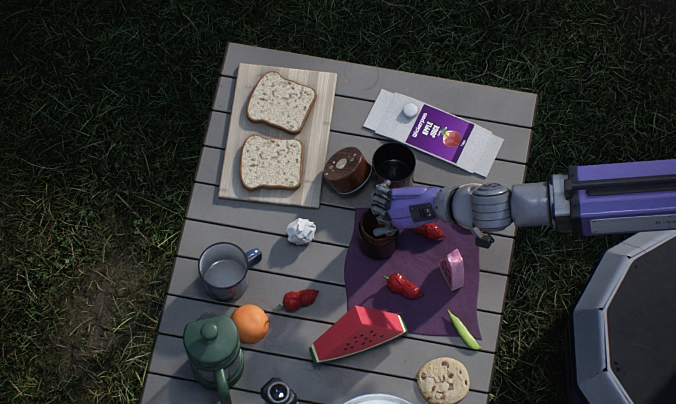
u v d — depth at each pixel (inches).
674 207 106.20
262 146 122.95
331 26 159.00
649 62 157.40
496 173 123.08
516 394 145.04
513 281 149.04
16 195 152.42
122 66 157.30
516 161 123.48
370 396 115.84
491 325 118.57
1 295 148.71
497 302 119.23
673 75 156.86
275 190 122.16
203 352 110.78
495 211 109.11
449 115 124.44
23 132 154.81
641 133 154.30
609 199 107.20
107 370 146.01
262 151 122.80
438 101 125.36
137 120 154.72
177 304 119.26
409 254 120.64
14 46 158.30
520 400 144.84
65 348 146.75
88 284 149.03
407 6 158.49
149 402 116.50
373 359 117.64
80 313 147.99
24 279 149.29
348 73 126.29
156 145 153.87
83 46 157.95
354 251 120.67
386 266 120.29
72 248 149.74
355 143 124.06
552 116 155.28
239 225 121.58
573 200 107.54
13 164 153.61
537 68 156.71
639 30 158.37
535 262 149.73
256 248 118.13
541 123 154.28
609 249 142.17
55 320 147.75
